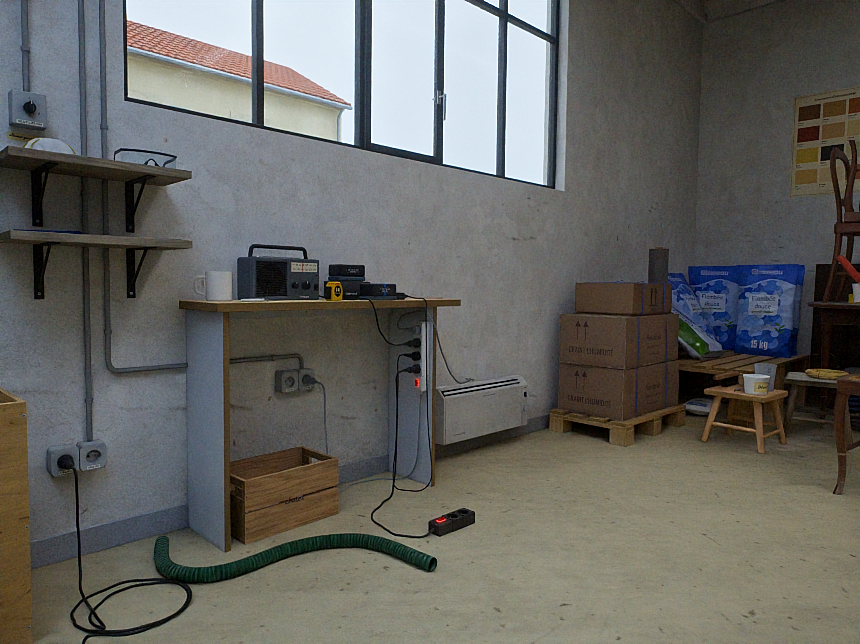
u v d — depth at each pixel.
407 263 2.636
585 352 3.217
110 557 1.769
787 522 2.096
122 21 1.793
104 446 1.770
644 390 3.238
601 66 3.668
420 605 1.527
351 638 1.382
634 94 3.969
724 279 4.458
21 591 1.311
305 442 2.312
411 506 2.202
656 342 3.310
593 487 2.434
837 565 1.776
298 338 2.269
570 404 3.310
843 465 2.380
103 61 1.745
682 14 4.409
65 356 1.730
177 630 1.405
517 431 3.236
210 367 1.841
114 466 1.837
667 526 2.048
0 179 1.604
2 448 1.273
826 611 1.522
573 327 3.264
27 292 1.658
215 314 1.806
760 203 4.417
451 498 2.289
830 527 2.057
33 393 1.680
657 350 3.324
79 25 1.700
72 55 1.706
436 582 1.645
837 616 1.500
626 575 1.698
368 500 2.258
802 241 4.232
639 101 4.021
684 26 4.441
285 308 1.907
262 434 2.182
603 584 1.646
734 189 4.541
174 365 1.930
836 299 3.772
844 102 4.029
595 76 3.626
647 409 3.276
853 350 3.996
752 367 3.498
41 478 1.703
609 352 3.120
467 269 2.910
